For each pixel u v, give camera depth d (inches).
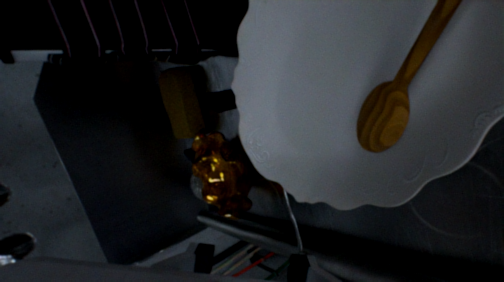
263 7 11.73
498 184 8.68
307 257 6.47
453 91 8.21
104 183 22.40
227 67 17.22
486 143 8.54
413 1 8.34
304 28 11.56
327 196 12.67
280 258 37.01
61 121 20.57
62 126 20.61
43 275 3.88
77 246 22.65
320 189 13.11
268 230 19.05
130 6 11.98
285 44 12.52
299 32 11.81
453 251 10.54
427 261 11.53
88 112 21.64
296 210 17.12
